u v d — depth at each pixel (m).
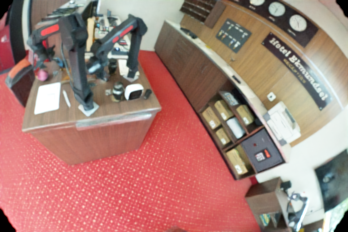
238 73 1.668
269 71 1.275
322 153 0.745
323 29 0.469
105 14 1.598
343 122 0.488
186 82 2.058
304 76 0.883
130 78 0.804
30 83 0.797
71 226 0.517
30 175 0.542
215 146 1.808
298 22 0.721
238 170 1.513
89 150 0.794
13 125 0.612
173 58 2.242
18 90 0.626
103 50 0.416
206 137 1.849
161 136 1.528
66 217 0.546
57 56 0.586
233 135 1.561
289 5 0.714
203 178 1.394
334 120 0.614
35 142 0.740
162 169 1.269
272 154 1.064
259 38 1.260
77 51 0.292
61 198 0.629
